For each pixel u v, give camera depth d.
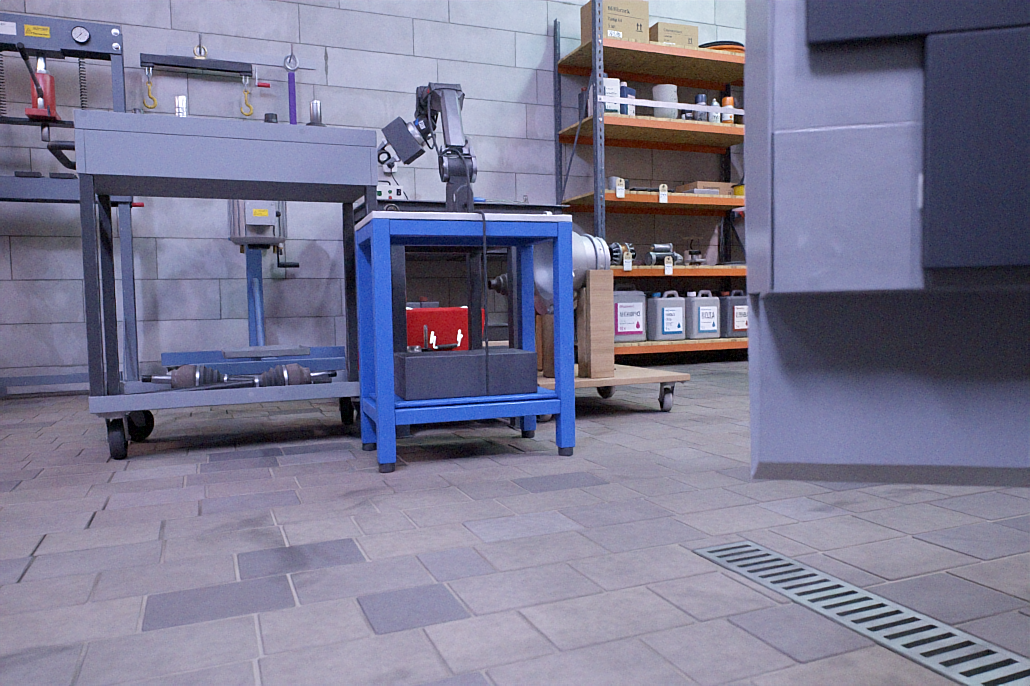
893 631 0.828
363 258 1.882
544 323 2.435
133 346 3.311
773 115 0.442
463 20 4.148
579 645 0.808
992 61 0.409
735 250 4.916
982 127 0.412
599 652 0.792
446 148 1.842
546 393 1.820
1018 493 1.386
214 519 1.322
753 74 0.506
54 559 1.126
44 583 1.025
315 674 0.757
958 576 0.988
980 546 1.101
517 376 1.811
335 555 1.116
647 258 4.137
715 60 4.306
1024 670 0.739
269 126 1.897
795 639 0.812
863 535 1.162
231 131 1.863
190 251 3.676
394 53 4.011
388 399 1.654
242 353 3.026
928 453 0.474
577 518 1.283
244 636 0.849
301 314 3.888
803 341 0.481
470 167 1.812
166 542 1.197
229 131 1.862
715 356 4.838
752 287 0.520
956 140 0.415
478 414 1.725
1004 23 0.407
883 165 0.433
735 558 1.069
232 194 2.110
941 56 0.414
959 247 0.417
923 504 1.327
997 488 1.426
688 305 4.281
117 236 3.554
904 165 0.431
